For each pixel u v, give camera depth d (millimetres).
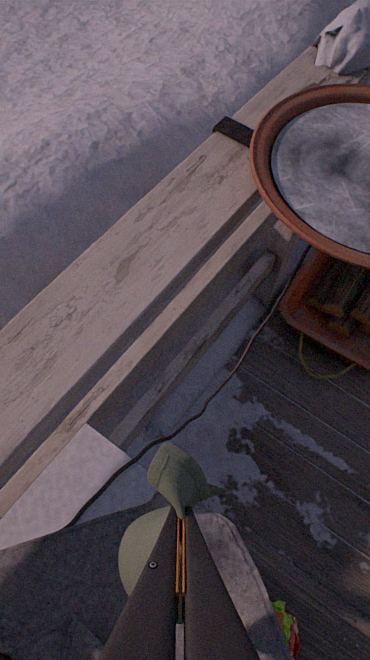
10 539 689
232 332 1702
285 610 663
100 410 959
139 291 729
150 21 1970
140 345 1015
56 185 1221
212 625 204
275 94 964
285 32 1802
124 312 711
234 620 206
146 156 1345
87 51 1905
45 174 1224
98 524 701
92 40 1960
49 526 700
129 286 733
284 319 1665
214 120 1523
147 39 1854
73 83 1729
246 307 1750
